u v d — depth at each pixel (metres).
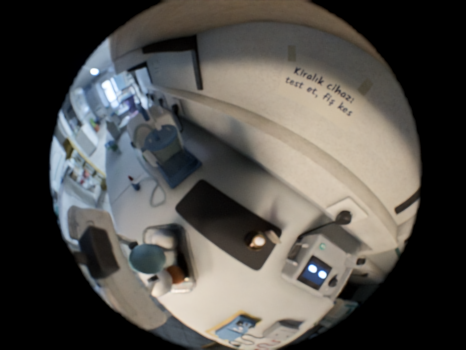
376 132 0.105
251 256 0.265
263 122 0.266
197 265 0.248
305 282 0.150
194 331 0.333
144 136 0.293
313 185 0.235
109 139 0.586
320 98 0.159
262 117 0.279
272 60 0.164
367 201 0.145
